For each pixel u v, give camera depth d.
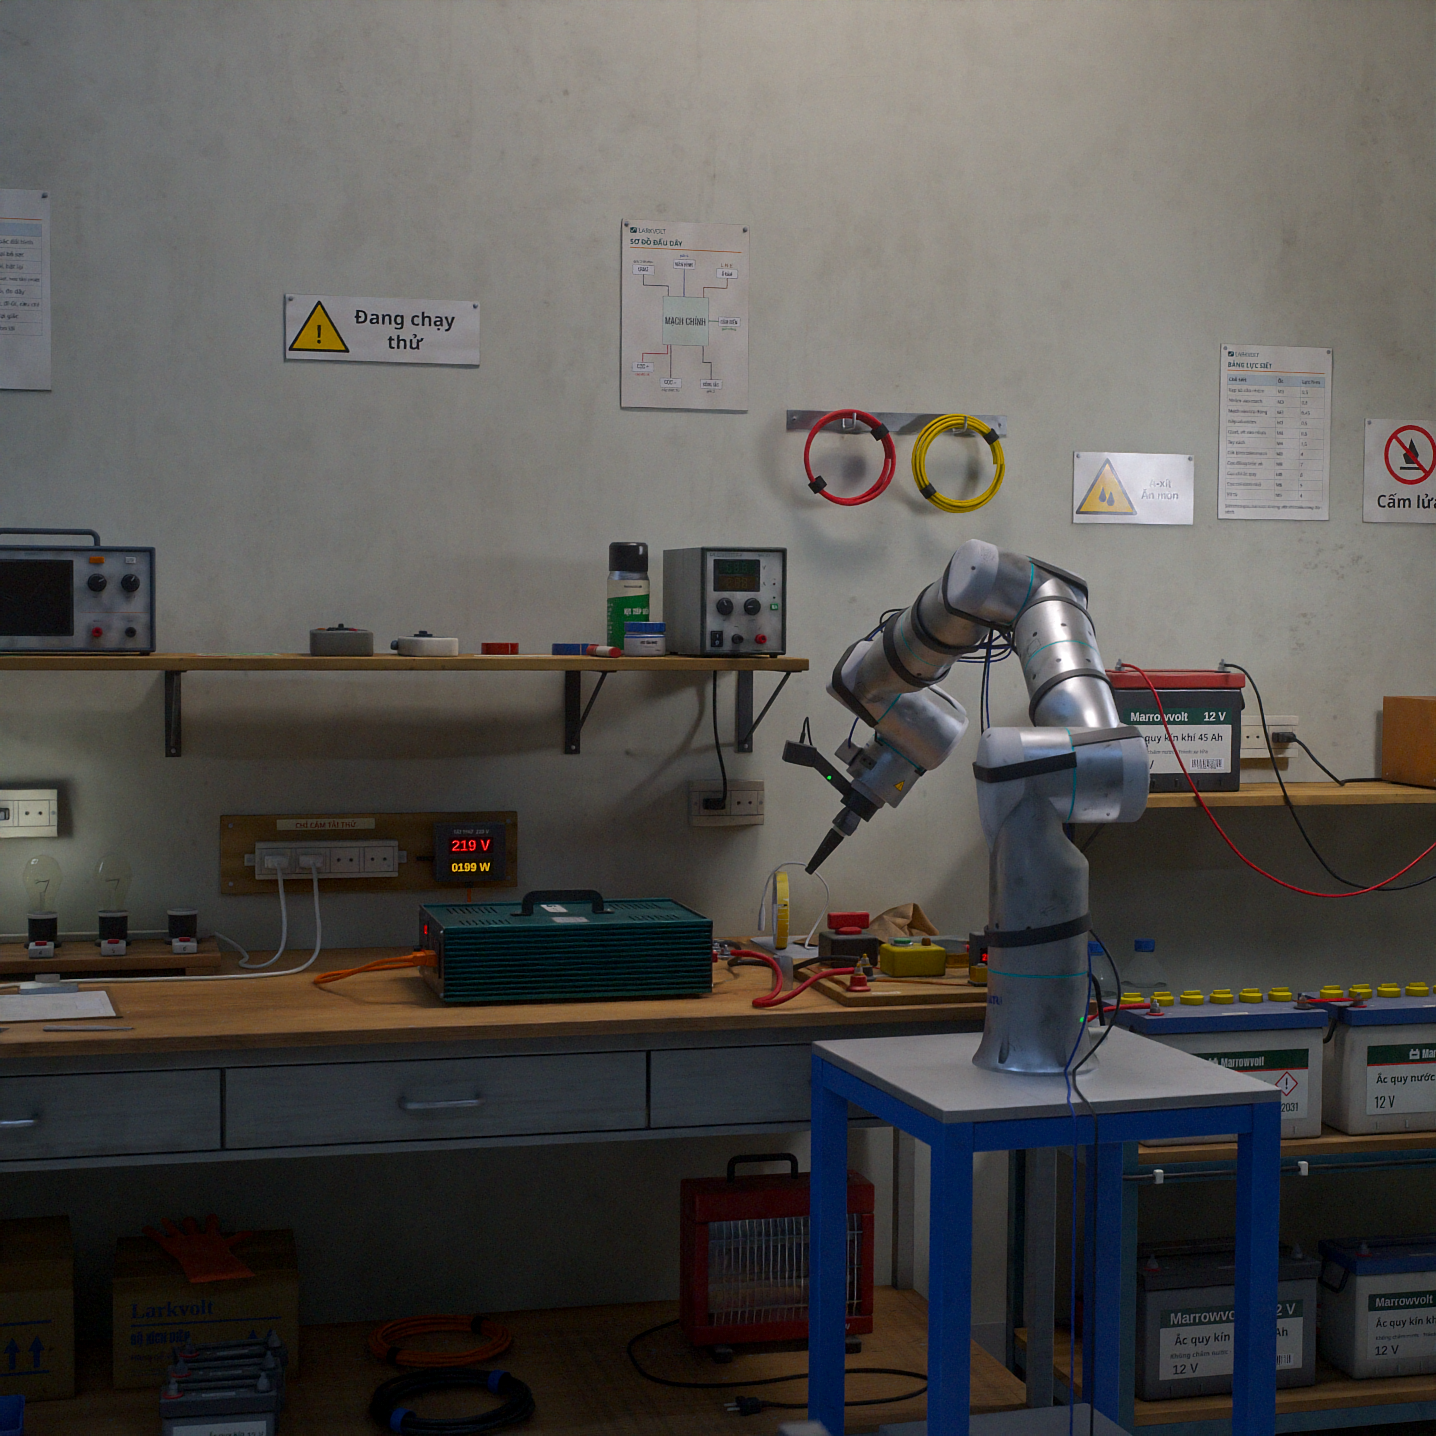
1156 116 3.949
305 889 3.643
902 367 3.859
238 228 3.581
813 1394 3.110
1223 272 3.993
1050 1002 2.902
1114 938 4.005
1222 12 3.969
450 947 3.136
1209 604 4.018
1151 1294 3.611
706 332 3.769
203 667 3.298
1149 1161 3.547
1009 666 3.932
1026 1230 3.991
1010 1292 3.964
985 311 3.890
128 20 3.526
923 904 3.915
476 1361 3.454
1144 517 3.976
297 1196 3.678
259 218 3.588
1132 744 2.913
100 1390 3.338
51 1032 2.941
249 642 3.617
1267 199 4.007
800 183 3.800
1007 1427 3.073
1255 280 4.009
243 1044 2.948
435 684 3.692
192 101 3.555
